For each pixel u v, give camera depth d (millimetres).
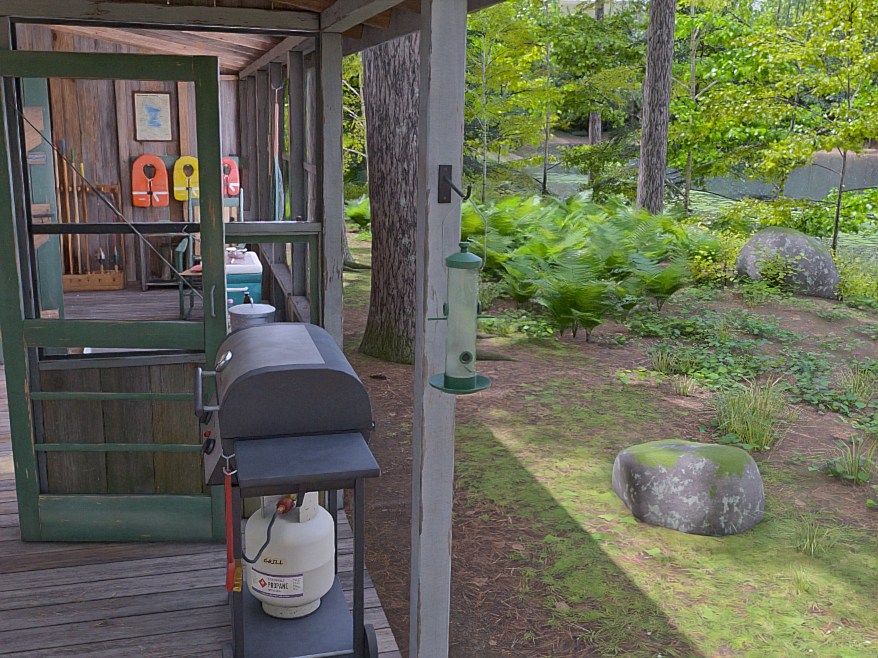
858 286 10979
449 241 2149
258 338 2939
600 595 3429
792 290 9574
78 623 3165
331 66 3653
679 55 18189
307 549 3000
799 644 3138
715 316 7902
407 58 6240
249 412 2584
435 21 2017
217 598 3350
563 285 7565
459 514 4105
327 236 3815
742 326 7897
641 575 3588
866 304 9458
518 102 31441
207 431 2872
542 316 8169
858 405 5761
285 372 2585
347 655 2894
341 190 3785
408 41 6222
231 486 2651
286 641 2963
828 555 3793
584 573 3593
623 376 6399
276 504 3045
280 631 3019
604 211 14760
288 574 2998
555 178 47111
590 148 24124
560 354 6954
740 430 5290
